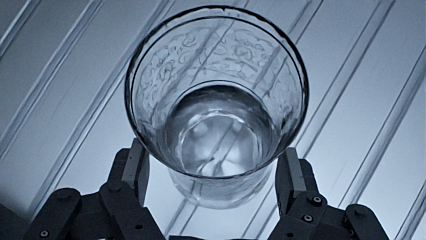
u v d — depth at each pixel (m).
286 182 0.193
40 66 0.317
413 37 0.321
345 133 0.318
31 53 0.318
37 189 0.315
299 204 0.175
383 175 0.318
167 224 0.315
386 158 0.318
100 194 0.170
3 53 0.330
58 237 0.152
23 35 0.318
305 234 0.155
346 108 0.319
